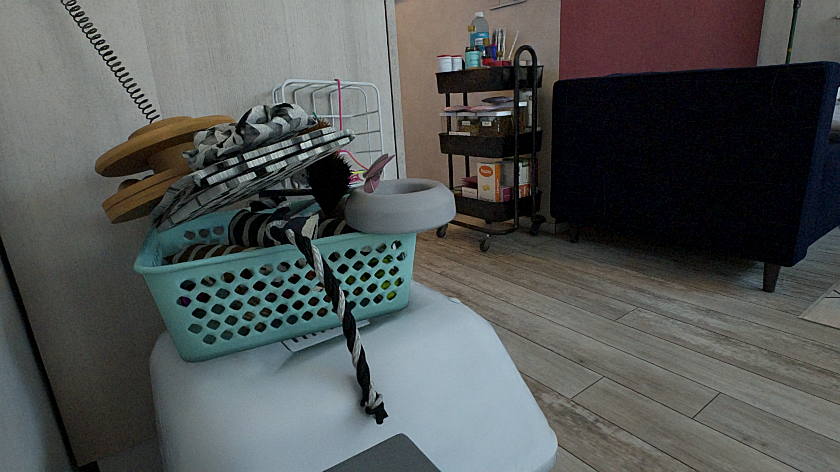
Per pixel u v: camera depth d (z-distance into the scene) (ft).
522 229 7.473
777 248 4.497
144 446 2.315
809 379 3.426
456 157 8.629
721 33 9.099
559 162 6.298
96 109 1.905
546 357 3.900
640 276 5.405
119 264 2.062
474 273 5.784
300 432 1.420
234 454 1.326
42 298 1.921
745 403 3.214
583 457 2.831
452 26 7.966
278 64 2.301
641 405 3.256
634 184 5.501
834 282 4.963
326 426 1.469
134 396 2.206
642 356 3.834
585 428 3.068
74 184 1.910
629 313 4.558
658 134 5.149
